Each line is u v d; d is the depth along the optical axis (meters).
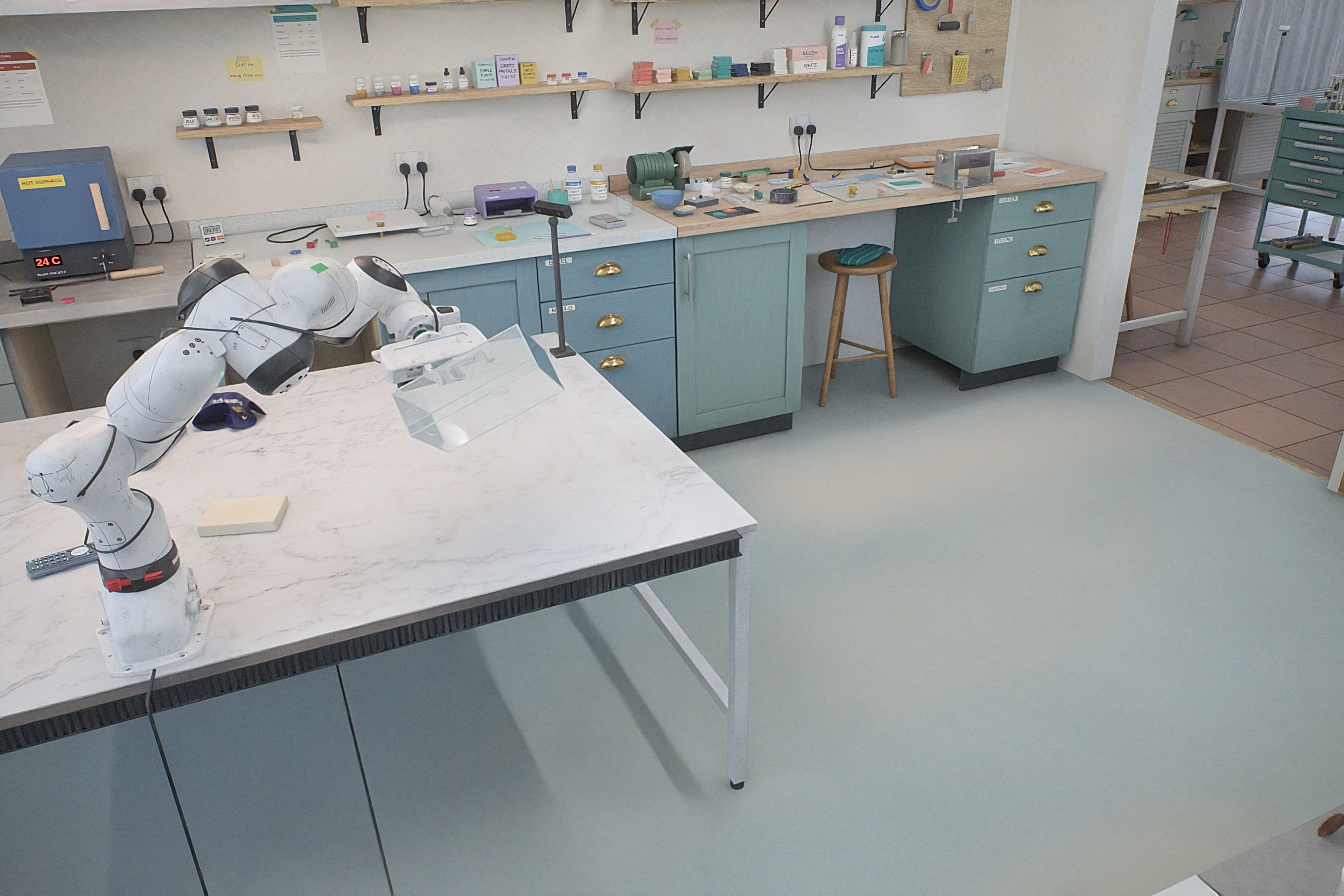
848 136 4.285
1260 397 4.240
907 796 2.287
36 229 2.862
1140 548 3.202
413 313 1.885
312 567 1.896
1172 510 3.412
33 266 2.921
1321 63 7.214
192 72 3.212
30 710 1.552
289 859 2.162
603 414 2.500
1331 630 2.802
